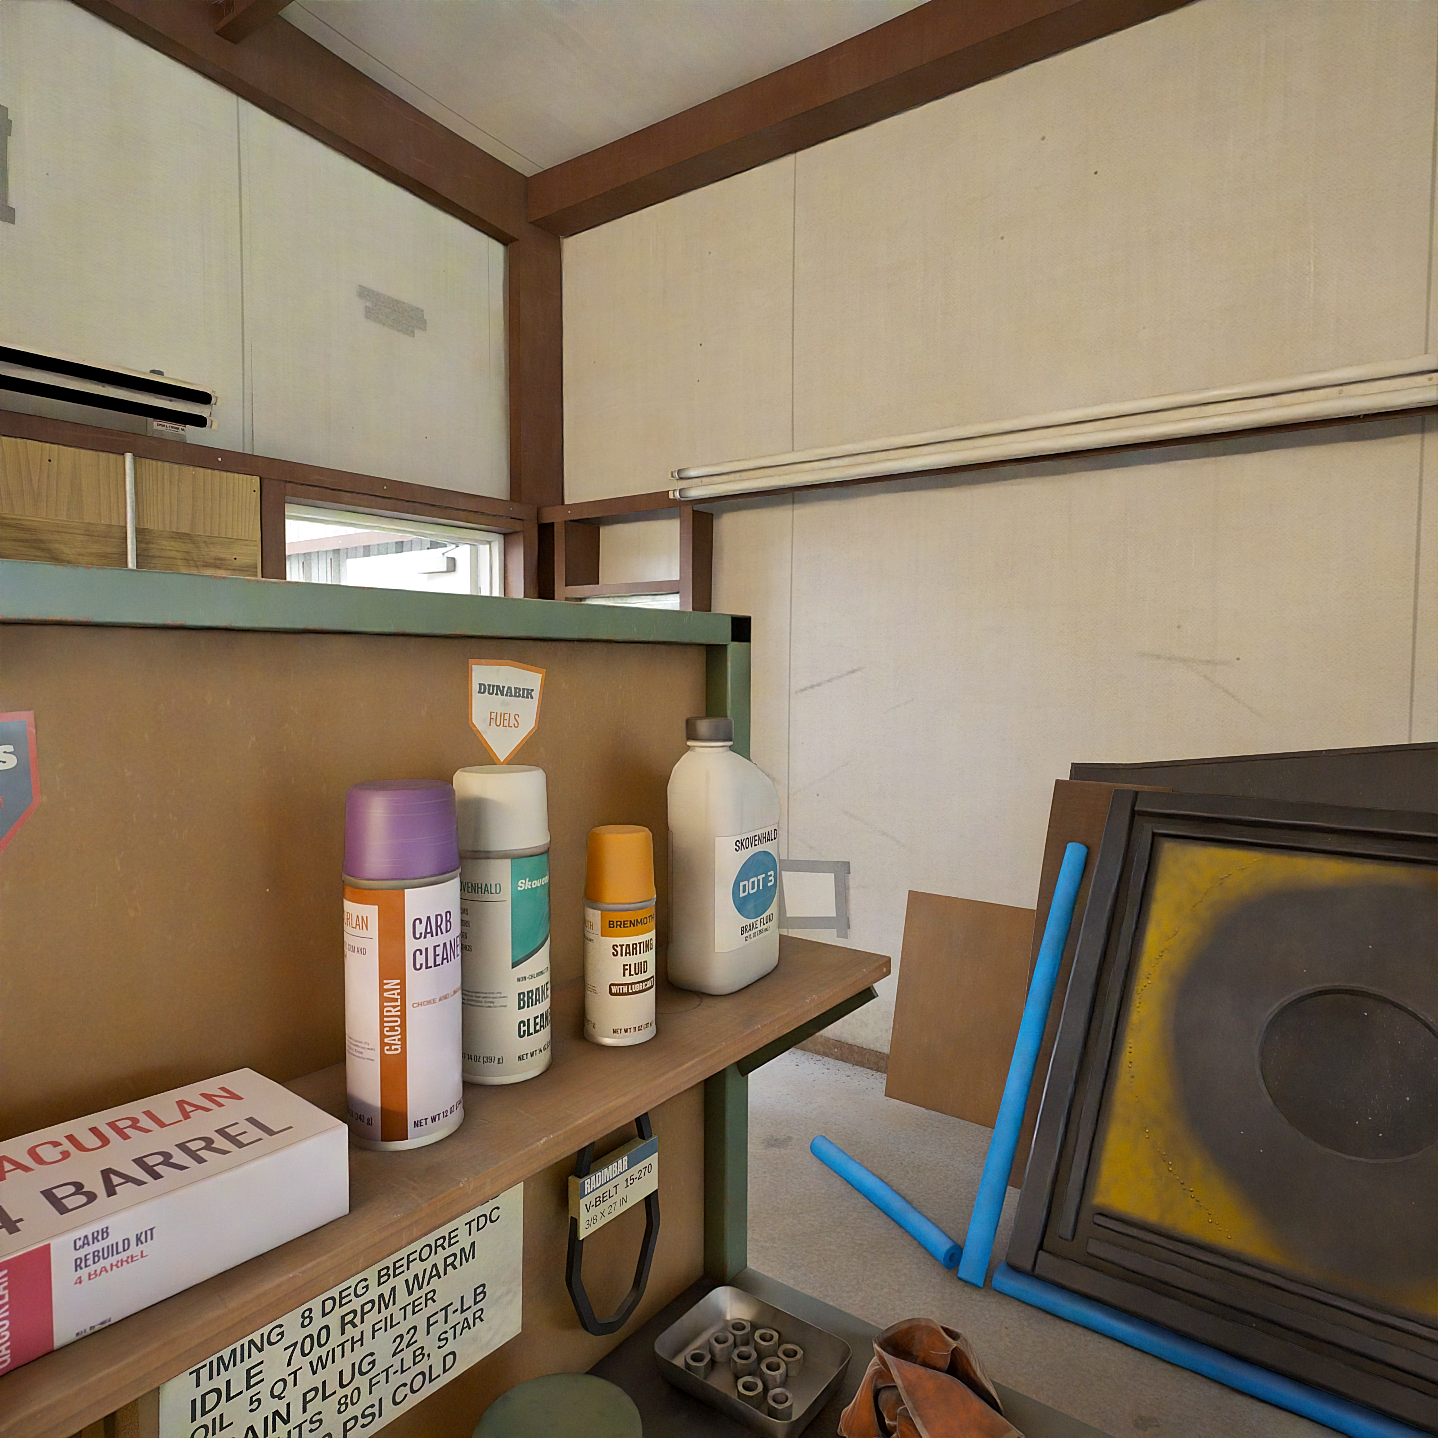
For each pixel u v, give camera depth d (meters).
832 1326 0.914
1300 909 2.472
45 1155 0.439
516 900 0.614
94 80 2.959
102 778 0.527
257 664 0.594
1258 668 2.774
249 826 0.593
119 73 3.013
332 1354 0.651
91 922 0.525
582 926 0.831
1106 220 2.973
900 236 3.394
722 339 3.868
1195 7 2.813
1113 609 3.012
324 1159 0.459
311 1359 0.639
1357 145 2.588
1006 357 3.185
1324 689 2.679
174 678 0.555
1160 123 2.873
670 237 4.010
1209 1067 2.358
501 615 0.711
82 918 0.521
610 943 0.676
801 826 3.730
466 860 0.613
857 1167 2.770
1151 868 2.749
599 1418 0.690
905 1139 3.057
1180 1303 2.097
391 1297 0.687
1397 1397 1.849
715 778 0.772
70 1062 0.519
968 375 3.267
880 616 3.501
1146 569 2.950
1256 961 2.449
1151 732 2.956
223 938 0.583
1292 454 2.716
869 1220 2.610
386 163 3.653
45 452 2.712
